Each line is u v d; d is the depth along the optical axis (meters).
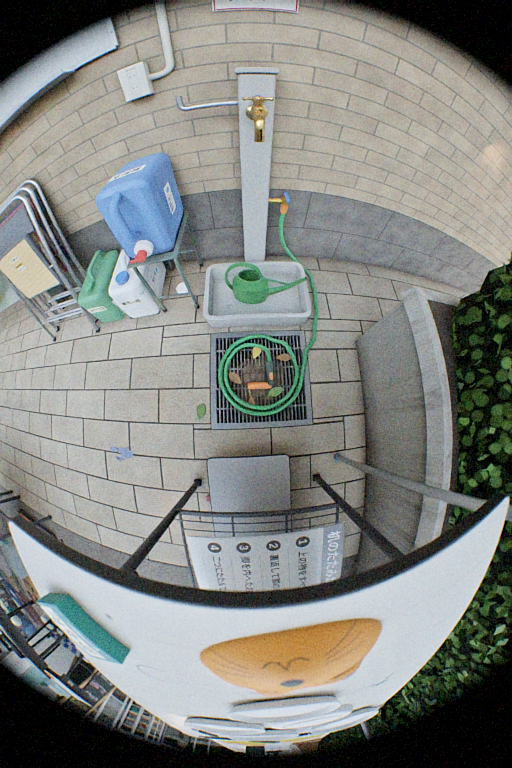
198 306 0.917
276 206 0.682
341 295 0.954
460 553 0.072
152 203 0.375
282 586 0.409
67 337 0.908
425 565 0.075
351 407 0.837
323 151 0.400
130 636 0.052
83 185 0.372
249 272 0.840
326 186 0.558
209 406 0.837
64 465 0.749
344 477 0.772
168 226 0.492
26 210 0.254
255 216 0.634
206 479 0.772
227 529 0.654
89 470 0.755
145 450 0.791
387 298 0.962
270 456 0.722
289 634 0.062
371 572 0.090
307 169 0.490
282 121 0.296
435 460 0.377
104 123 0.168
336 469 0.781
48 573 0.061
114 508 0.718
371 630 0.052
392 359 0.619
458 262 0.769
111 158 0.319
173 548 0.687
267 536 0.457
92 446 0.784
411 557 0.088
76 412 0.816
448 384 0.392
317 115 0.255
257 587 0.409
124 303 0.774
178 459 0.787
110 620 0.056
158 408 0.835
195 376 0.863
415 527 0.385
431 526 0.318
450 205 0.430
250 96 0.173
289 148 0.405
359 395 0.849
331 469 0.781
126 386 0.850
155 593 0.077
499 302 0.213
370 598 0.072
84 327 0.919
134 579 0.086
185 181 0.522
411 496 0.450
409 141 0.240
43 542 0.075
